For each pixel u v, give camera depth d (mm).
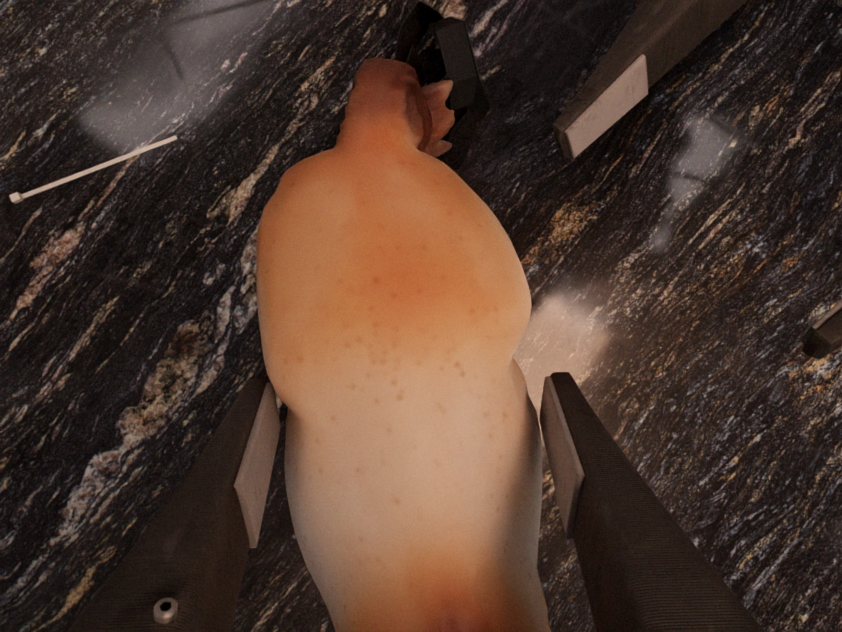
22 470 365
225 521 88
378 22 395
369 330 101
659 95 404
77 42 382
